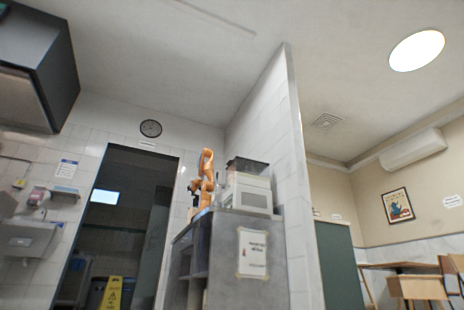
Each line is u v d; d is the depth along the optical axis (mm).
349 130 3903
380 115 3562
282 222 1787
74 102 3130
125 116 3348
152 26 2453
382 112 3503
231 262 1506
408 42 2490
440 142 3179
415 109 3429
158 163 4548
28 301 2160
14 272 2207
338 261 1791
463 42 2519
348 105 3393
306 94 3228
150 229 3809
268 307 1474
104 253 4875
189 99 3370
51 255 2365
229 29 2408
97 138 3057
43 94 2323
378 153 4090
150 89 3222
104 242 4959
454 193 3039
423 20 2330
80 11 2340
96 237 4942
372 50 2627
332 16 2319
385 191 3912
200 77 3020
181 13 2331
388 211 3773
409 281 2285
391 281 2523
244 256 1552
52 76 2385
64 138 2897
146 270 3541
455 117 3182
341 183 4513
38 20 2281
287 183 1879
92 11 2337
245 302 1434
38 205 2455
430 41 2474
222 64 2839
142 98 3377
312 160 4351
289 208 1779
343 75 2935
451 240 2962
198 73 2965
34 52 2122
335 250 1825
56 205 2565
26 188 2526
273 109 2414
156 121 3471
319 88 3129
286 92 2233
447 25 2367
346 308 1645
